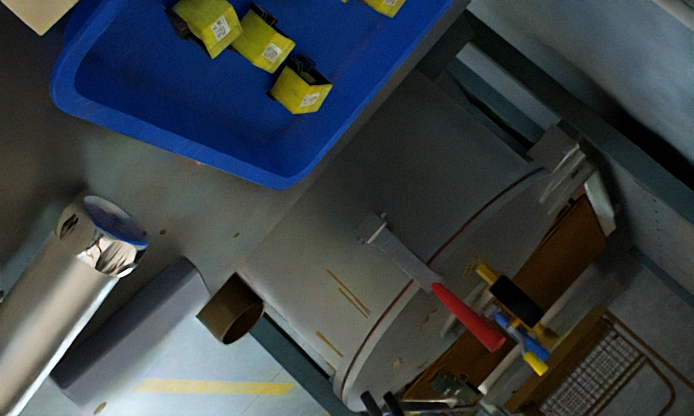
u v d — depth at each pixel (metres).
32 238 0.744
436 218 1.265
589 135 1.802
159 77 0.719
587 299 2.645
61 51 0.629
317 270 1.309
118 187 0.782
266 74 0.824
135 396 3.442
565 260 2.150
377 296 1.271
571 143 1.324
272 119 0.883
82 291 0.724
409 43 0.905
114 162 0.755
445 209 1.268
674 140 1.745
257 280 1.400
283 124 0.904
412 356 1.382
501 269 1.400
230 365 3.917
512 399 1.978
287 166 0.912
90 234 0.707
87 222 0.709
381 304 1.245
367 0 0.803
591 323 1.959
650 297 3.194
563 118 1.821
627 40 1.420
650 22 1.265
